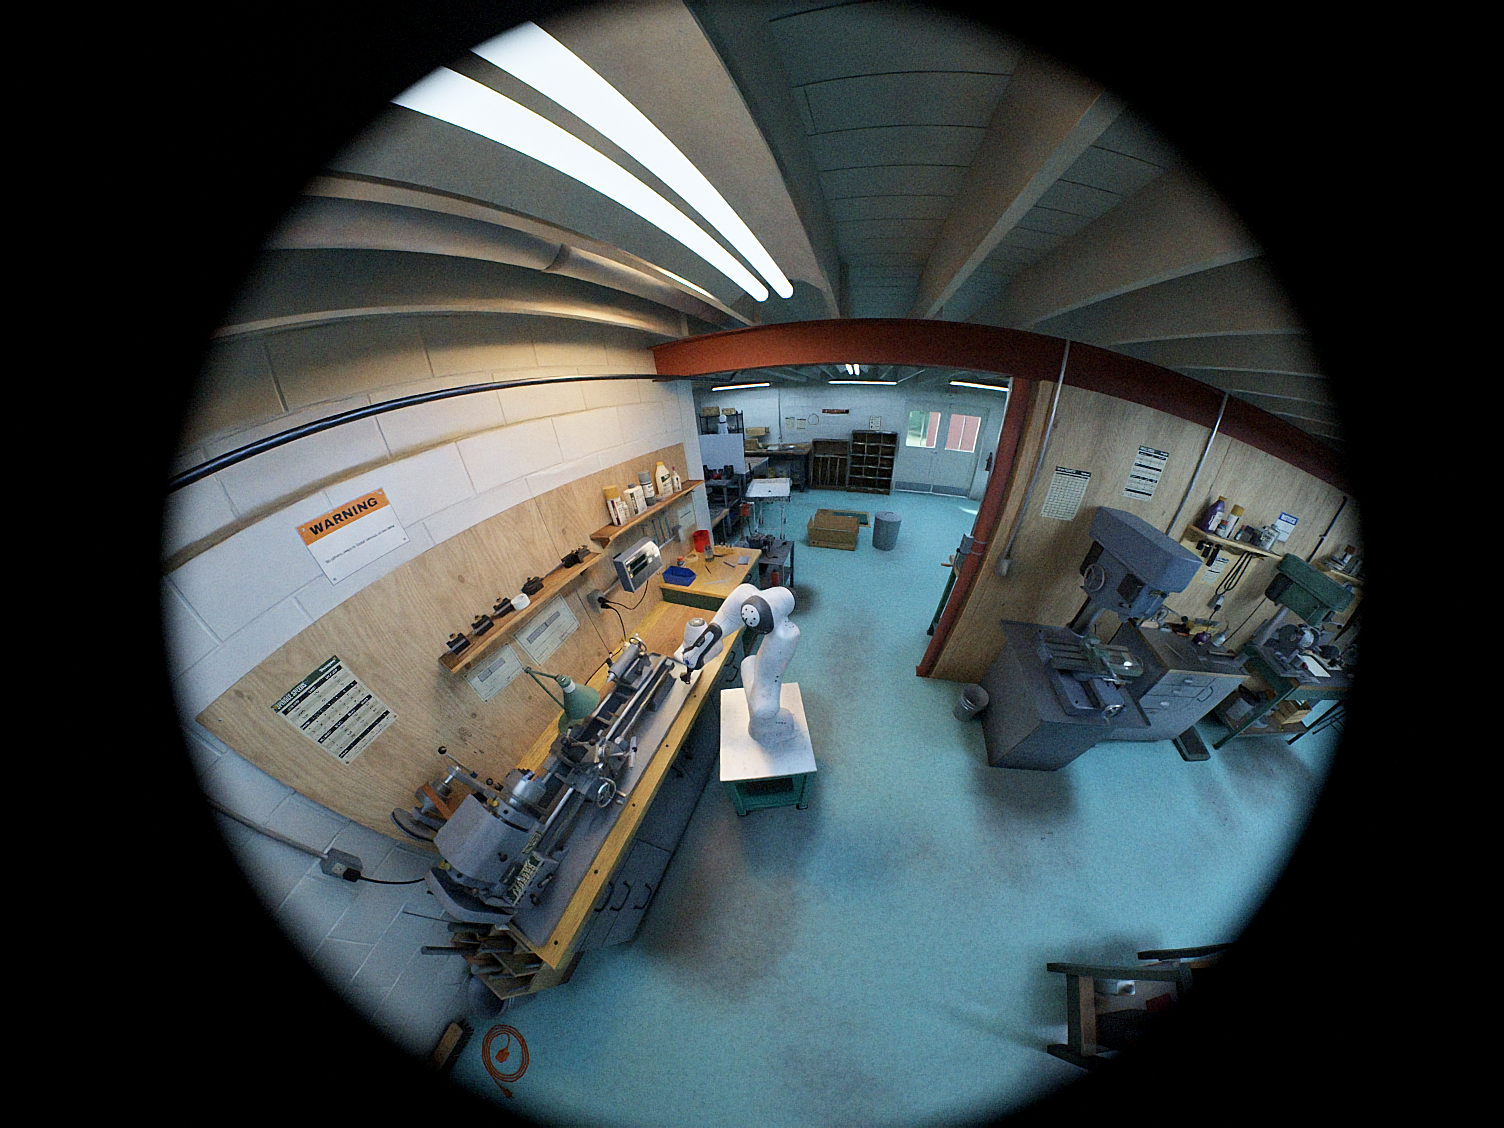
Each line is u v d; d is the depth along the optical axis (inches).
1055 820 42.40
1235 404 19.27
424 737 23.87
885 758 64.35
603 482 51.10
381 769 18.07
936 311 33.12
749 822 54.39
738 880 44.30
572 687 33.04
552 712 44.66
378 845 15.22
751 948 33.51
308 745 11.25
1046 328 41.30
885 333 42.78
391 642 21.13
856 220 23.22
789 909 39.30
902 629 102.42
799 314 64.91
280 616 10.54
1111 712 34.09
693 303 36.36
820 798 57.98
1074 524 46.00
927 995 22.80
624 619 62.22
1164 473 32.46
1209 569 33.81
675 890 42.28
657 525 69.45
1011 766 55.12
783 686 53.09
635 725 44.83
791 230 13.74
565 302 26.05
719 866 46.65
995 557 56.58
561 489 42.63
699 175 7.92
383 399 17.04
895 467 231.95
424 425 22.05
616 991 25.06
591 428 46.49
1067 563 50.57
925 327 39.95
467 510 29.40
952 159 11.20
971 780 55.80
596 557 46.63
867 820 52.65
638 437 58.61
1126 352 31.68
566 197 7.69
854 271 37.93
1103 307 23.92
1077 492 42.73
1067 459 40.71
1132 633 47.48
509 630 36.63
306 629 12.67
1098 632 55.09
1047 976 18.59
